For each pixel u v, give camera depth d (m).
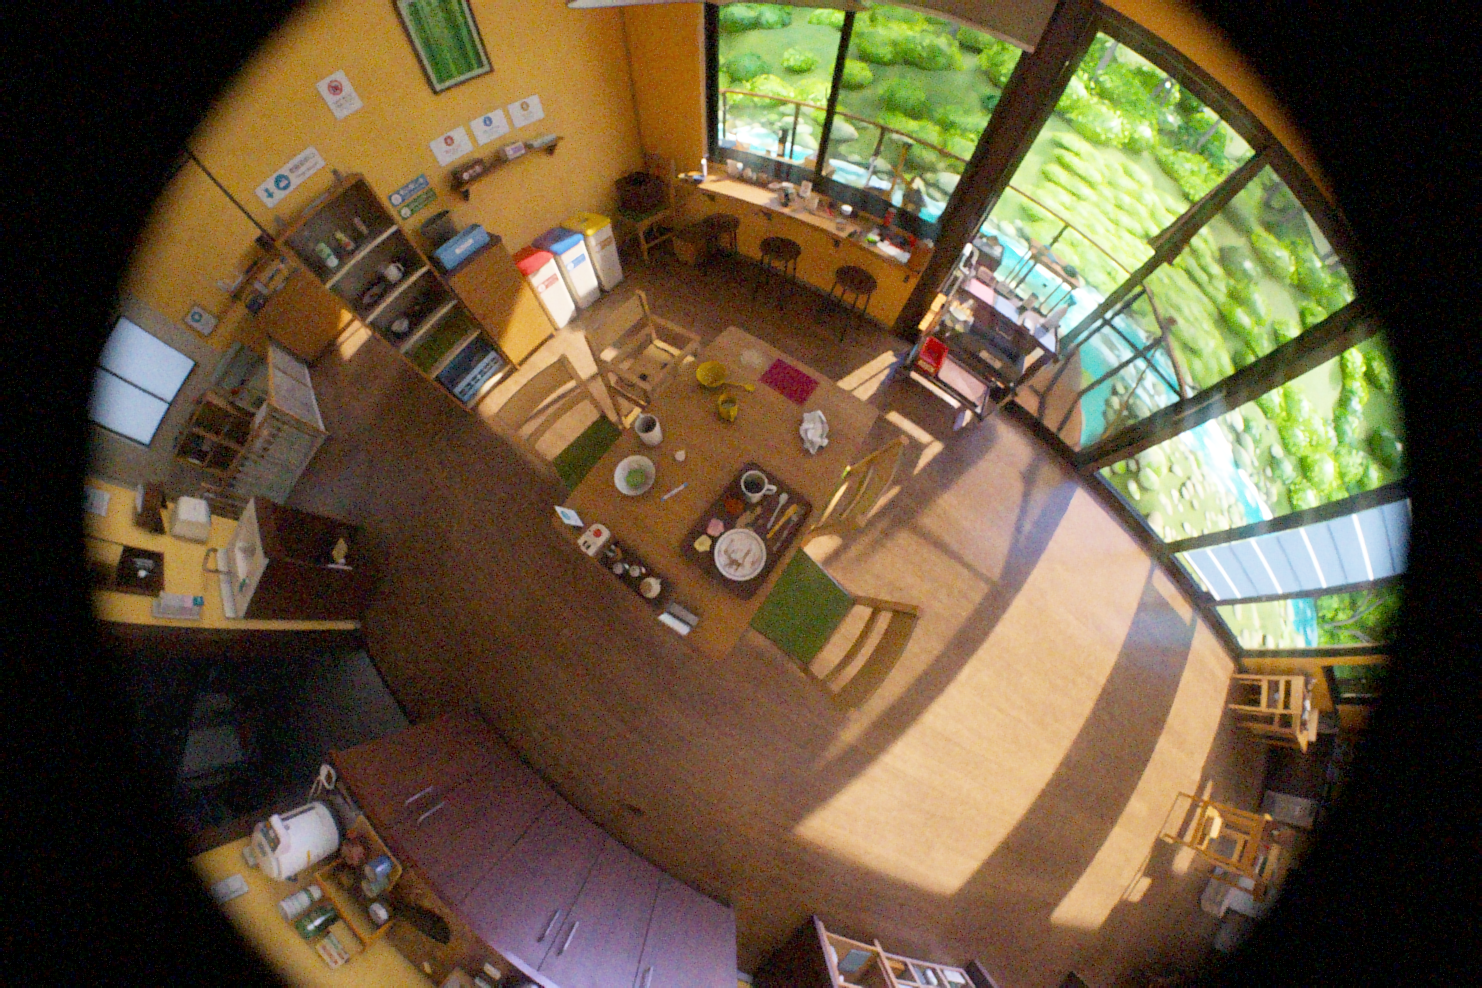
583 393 1.250
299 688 1.099
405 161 0.791
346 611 1.243
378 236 0.787
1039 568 1.695
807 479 1.033
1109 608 1.609
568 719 1.333
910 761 1.327
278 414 1.254
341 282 0.880
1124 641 1.526
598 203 1.974
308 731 1.013
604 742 1.312
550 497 1.704
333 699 1.140
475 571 1.536
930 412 2.023
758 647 1.512
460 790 0.800
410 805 0.593
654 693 1.412
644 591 0.824
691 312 2.209
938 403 2.055
